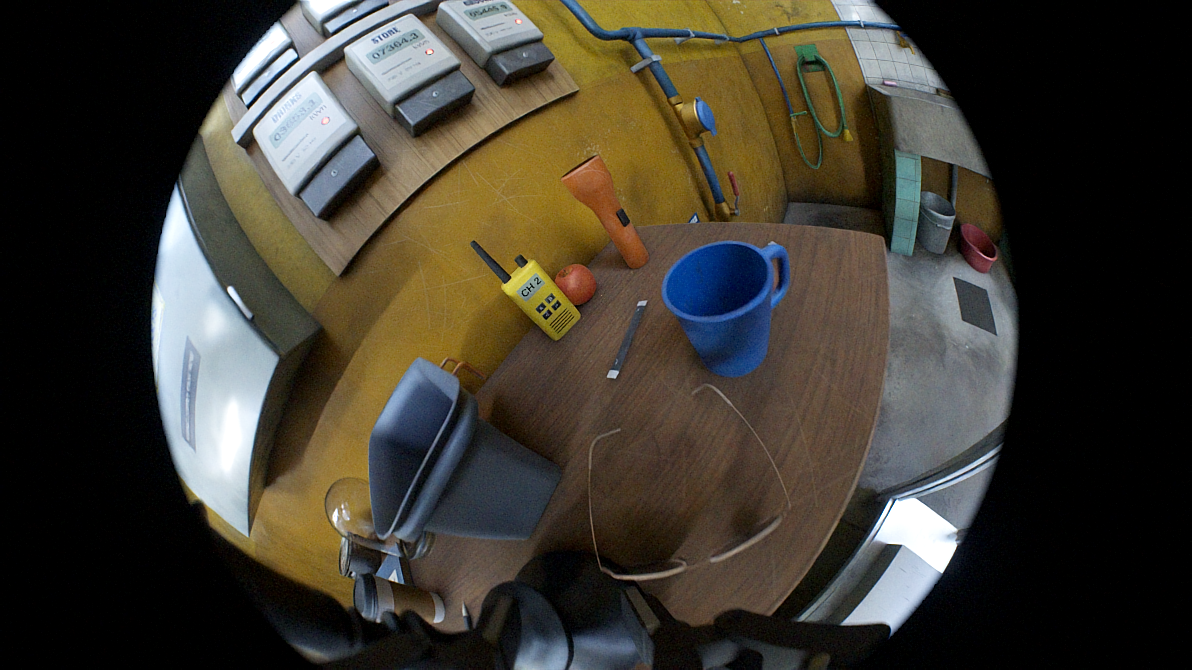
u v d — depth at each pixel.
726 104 0.666
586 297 0.376
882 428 0.396
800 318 0.173
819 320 0.159
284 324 0.154
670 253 0.351
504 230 0.378
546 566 0.135
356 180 0.199
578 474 0.208
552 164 0.390
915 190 0.307
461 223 0.335
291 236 0.175
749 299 0.188
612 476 0.190
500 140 0.327
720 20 0.550
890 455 0.323
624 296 0.347
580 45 0.326
